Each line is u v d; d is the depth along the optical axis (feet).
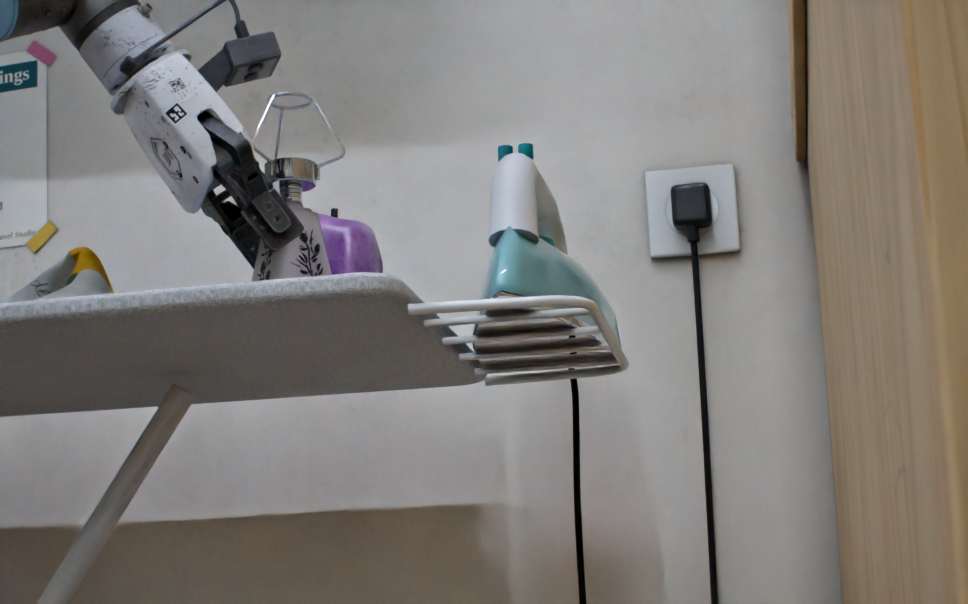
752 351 5.109
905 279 1.718
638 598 5.014
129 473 4.591
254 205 4.235
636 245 5.240
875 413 2.467
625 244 5.247
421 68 5.488
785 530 4.980
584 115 5.357
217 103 4.236
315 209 5.450
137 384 4.809
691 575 5.001
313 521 5.236
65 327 4.057
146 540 5.317
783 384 5.071
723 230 5.172
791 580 4.946
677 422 5.104
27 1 4.065
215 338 4.246
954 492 1.265
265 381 4.837
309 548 5.220
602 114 5.348
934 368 1.324
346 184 5.449
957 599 1.255
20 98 5.722
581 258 5.262
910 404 1.775
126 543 5.327
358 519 5.213
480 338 4.309
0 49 5.782
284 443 5.305
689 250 5.177
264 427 5.327
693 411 5.102
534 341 4.431
